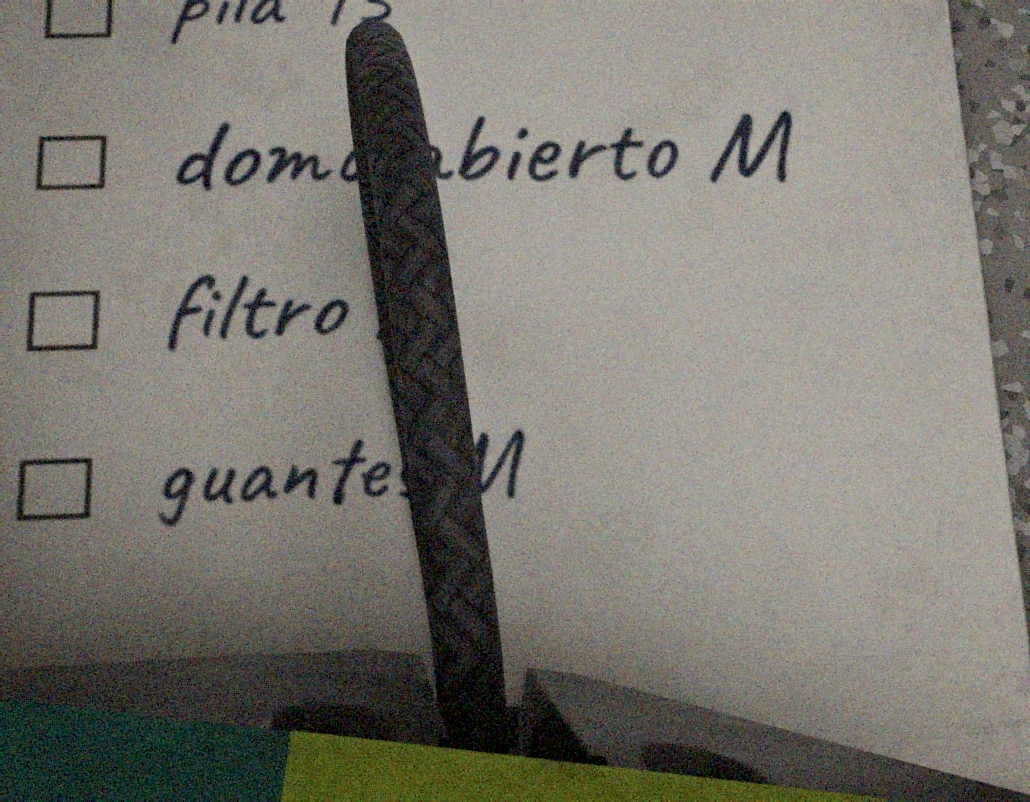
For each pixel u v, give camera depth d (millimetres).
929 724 324
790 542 334
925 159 362
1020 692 327
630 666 324
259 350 339
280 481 331
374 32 228
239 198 349
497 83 361
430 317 195
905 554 334
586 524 332
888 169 360
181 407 335
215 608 323
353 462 333
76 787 126
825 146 361
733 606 329
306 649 322
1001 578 334
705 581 330
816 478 338
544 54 364
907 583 333
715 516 335
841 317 349
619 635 326
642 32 367
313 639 322
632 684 323
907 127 364
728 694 324
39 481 328
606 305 347
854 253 354
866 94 366
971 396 346
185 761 130
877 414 343
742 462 338
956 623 331
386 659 194
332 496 331
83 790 125
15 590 322
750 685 325
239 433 334
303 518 329
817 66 367
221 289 343
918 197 359
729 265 351
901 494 338
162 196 348
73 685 153
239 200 349
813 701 324
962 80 371
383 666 189
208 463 332
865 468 339
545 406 339
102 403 334
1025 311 355
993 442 343
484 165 355
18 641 319
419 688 177
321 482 332
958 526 337
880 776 163
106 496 328
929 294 352
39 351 337
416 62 361
